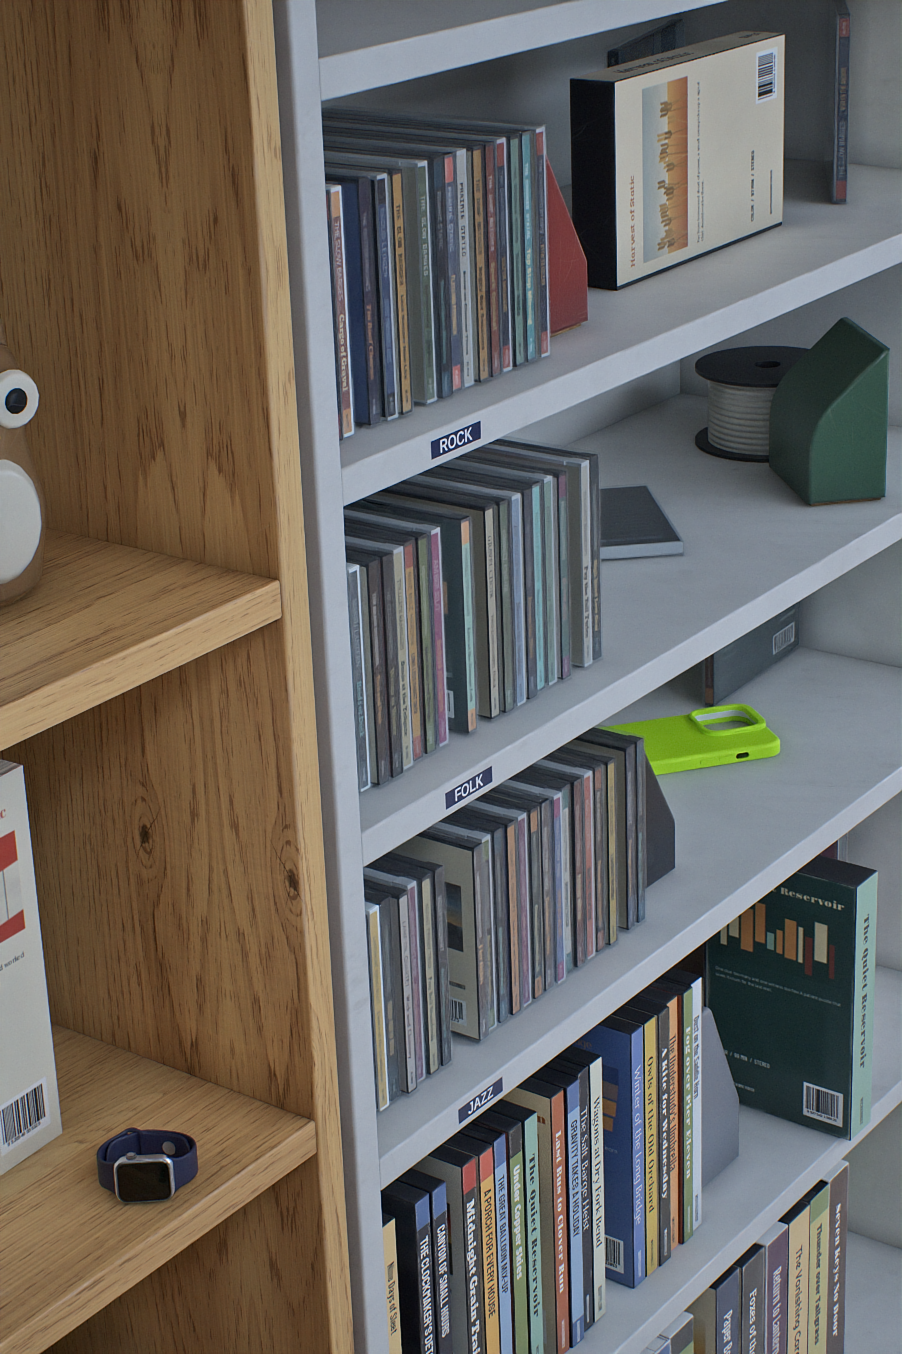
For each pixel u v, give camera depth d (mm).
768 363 1861
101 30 1144
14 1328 1144
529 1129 1520
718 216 1597
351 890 1281
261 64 1107
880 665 1968
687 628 1528
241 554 1198
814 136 1860
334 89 1151
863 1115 1836
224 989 1306
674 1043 1656
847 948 1773
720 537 1679
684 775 1792
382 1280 1374
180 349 1179
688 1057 1670
